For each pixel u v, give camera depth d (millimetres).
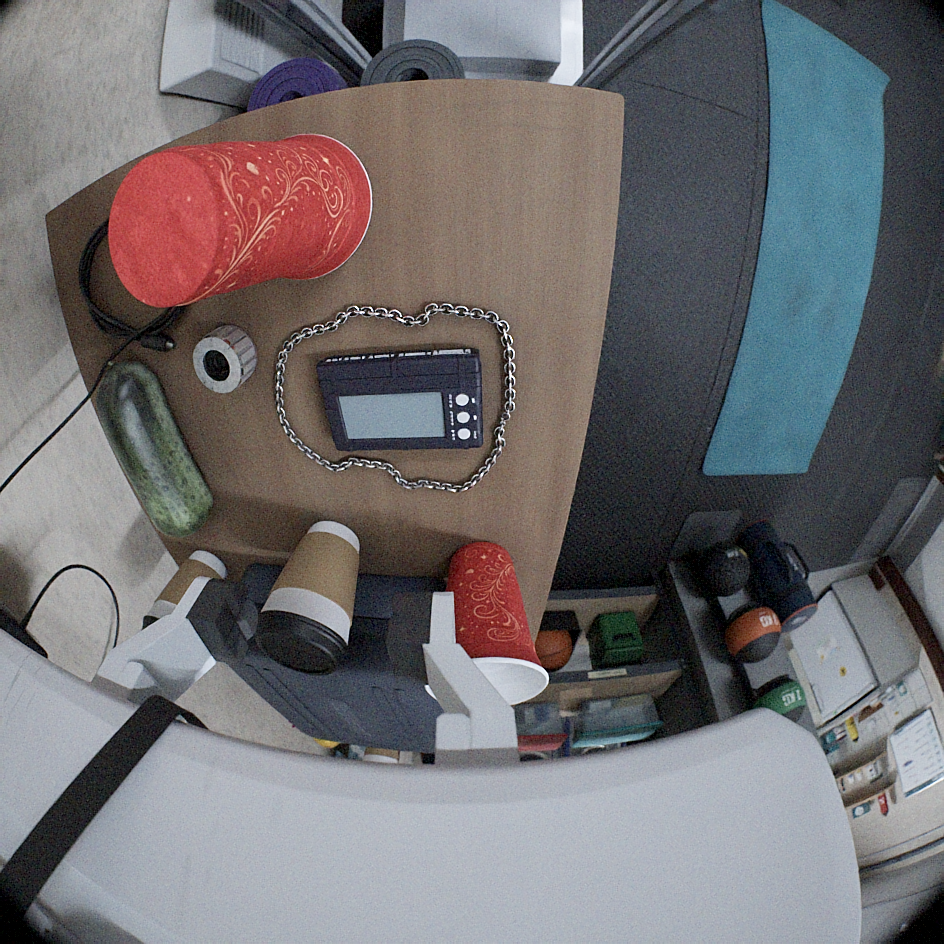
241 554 329
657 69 603
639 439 1258
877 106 416
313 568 245
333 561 258
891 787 836
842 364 1019
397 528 296
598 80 418
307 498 282
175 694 69
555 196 164
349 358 214
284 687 284
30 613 142
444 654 73
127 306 190
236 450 258
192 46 182
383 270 189
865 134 512
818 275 857
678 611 1453
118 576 293
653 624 1675
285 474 269
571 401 230
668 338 1050
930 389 1008
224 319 201
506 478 265
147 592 337
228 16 182
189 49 183
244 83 279
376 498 279
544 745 1327
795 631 2101
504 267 187
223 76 239
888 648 1336
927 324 840
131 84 175
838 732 1515
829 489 1378
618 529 1506
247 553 327
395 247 182
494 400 232
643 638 1763
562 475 263
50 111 99
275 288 192
